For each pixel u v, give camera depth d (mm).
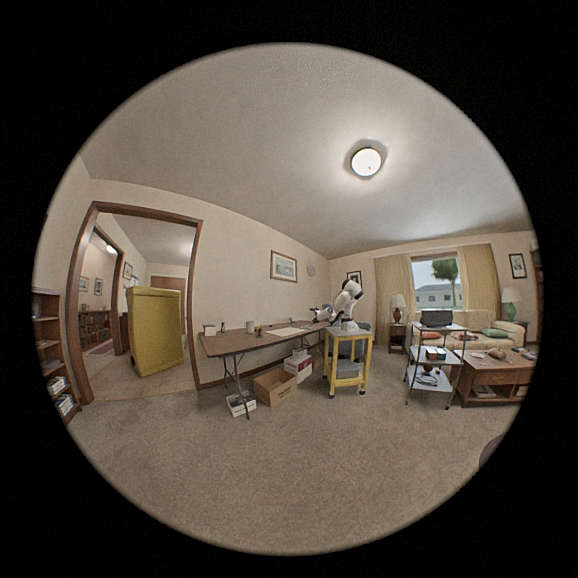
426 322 689
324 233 2124
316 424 718
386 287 2293
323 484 236
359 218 1559
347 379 1059
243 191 1118
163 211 794
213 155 591
